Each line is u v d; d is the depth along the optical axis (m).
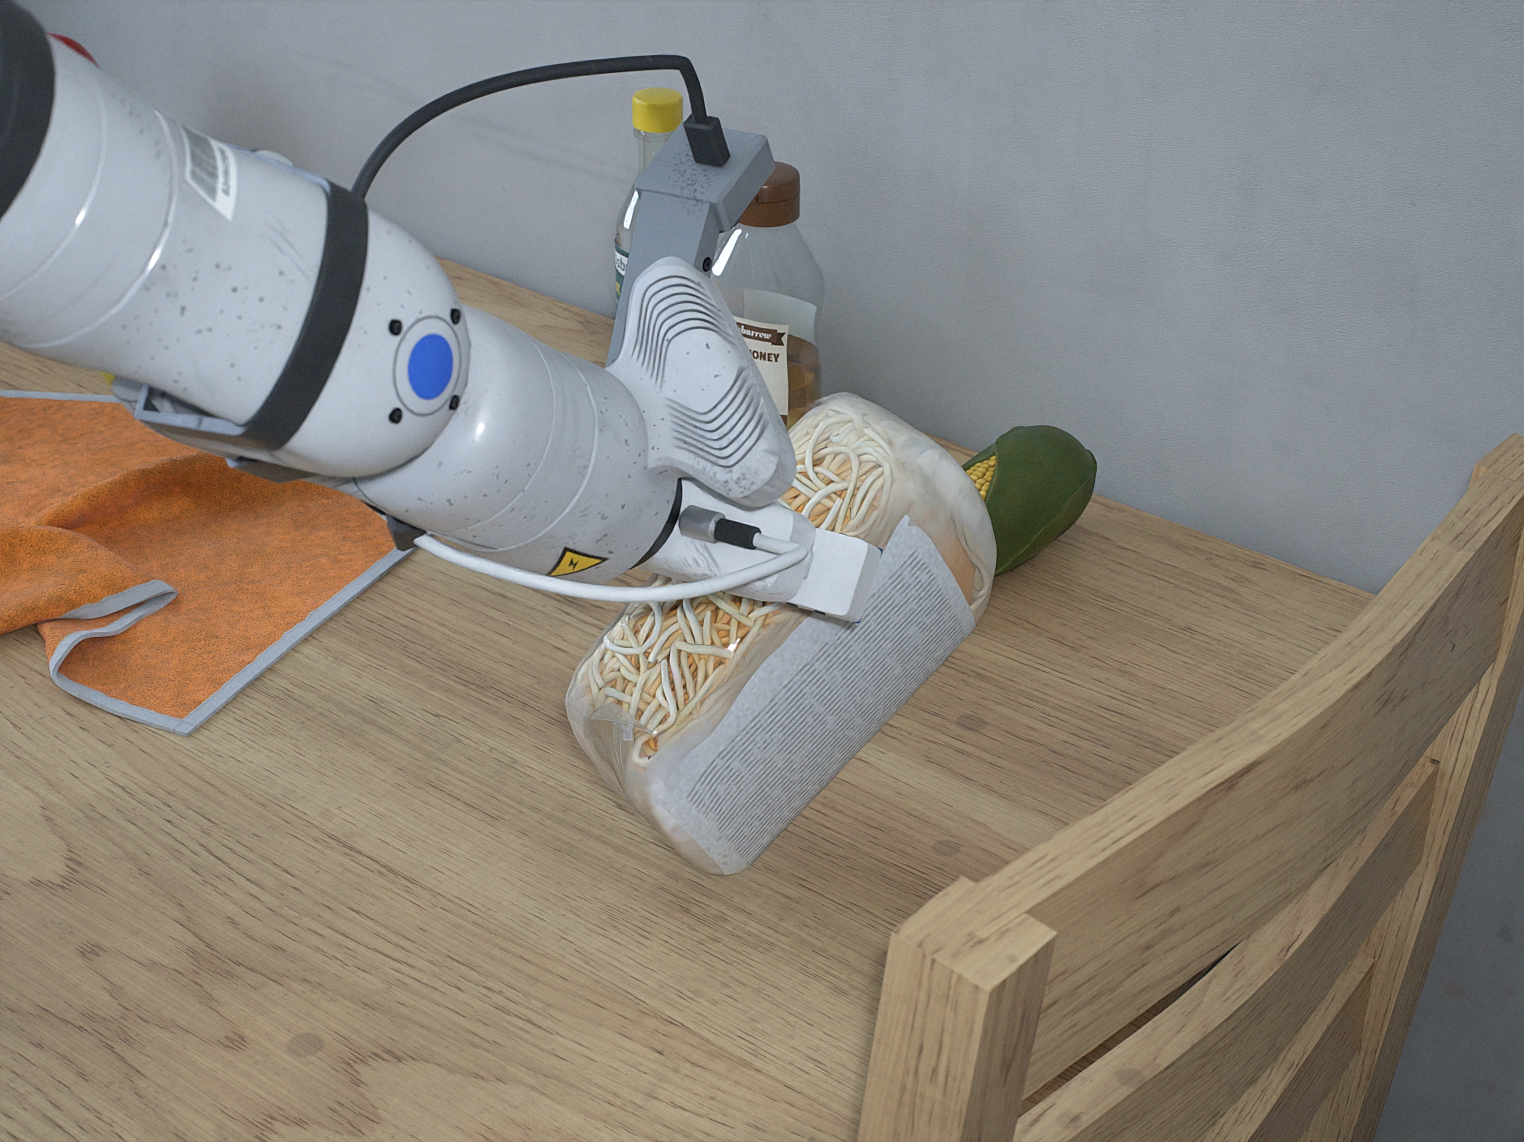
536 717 1.149
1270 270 1.237
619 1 1.442
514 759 1.120
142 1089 0.932
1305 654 1.203
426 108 0.789
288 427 0.643
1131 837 0.744
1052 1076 0.763
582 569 0.812
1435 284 1.183
